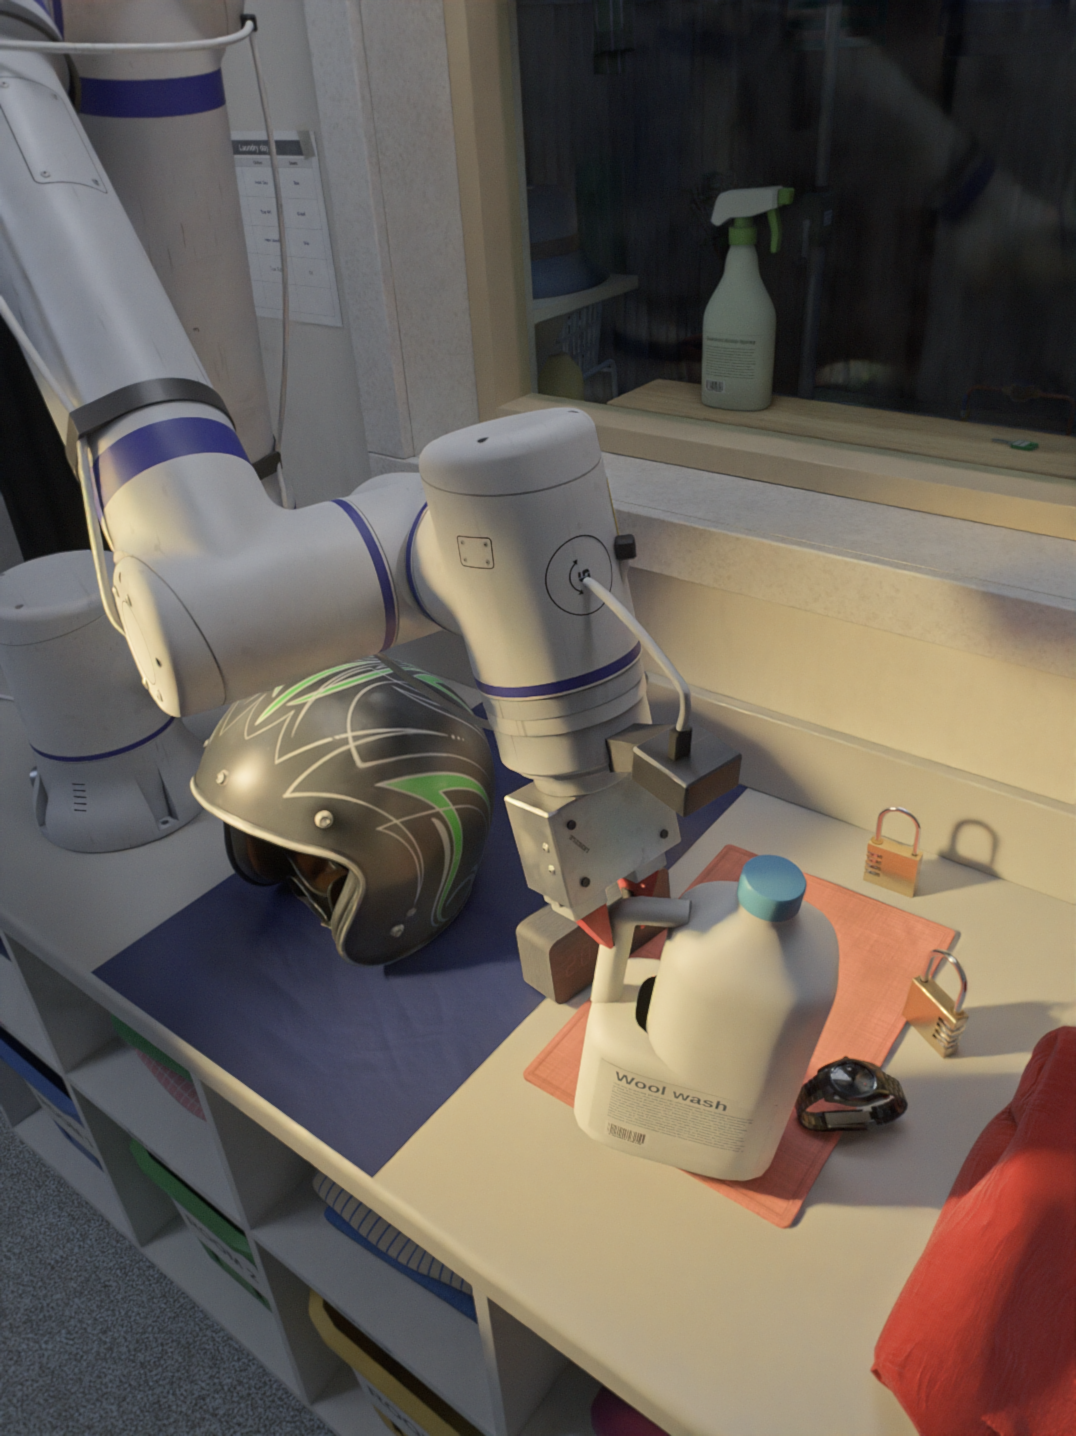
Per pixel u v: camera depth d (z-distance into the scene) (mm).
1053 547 999
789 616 1093
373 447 1333
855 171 4781
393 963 1003
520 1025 933
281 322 1358
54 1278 1702
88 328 642
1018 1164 712
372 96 1117
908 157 4617
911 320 4910
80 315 645
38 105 698
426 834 923
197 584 593
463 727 972
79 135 715
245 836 1032
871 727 1093
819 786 1143
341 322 1292
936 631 981
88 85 847
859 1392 669
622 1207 783
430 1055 909
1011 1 3791
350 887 921
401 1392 1186
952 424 1284
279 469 1105
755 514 1105
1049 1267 686
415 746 916
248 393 1036
